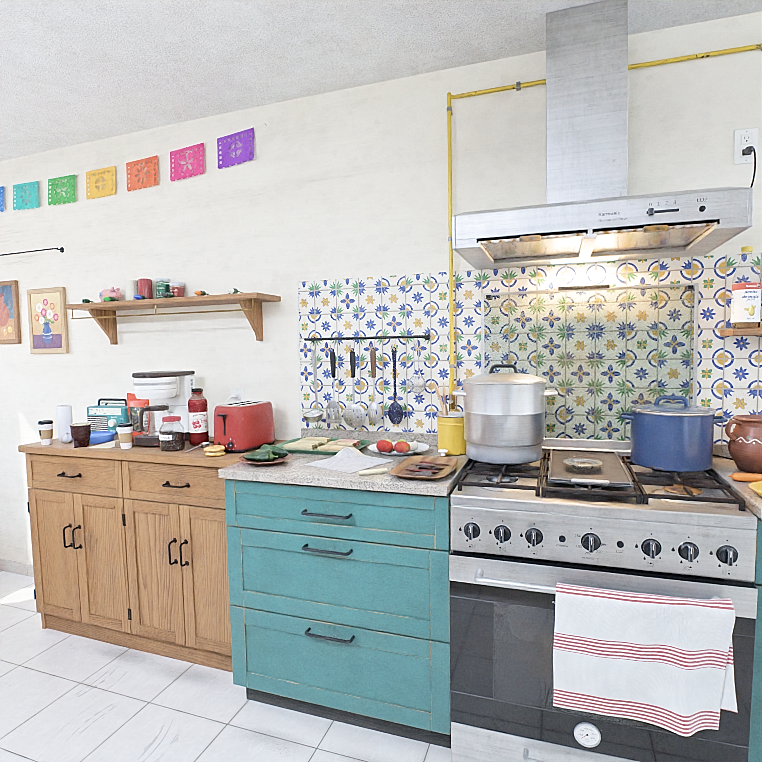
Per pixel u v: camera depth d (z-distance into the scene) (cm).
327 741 171.2
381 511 161.4
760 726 129.9
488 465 173.7
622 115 162.8
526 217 151.5
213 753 166.5
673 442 154.8
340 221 222.1
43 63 191.6
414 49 188.9
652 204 140.3
